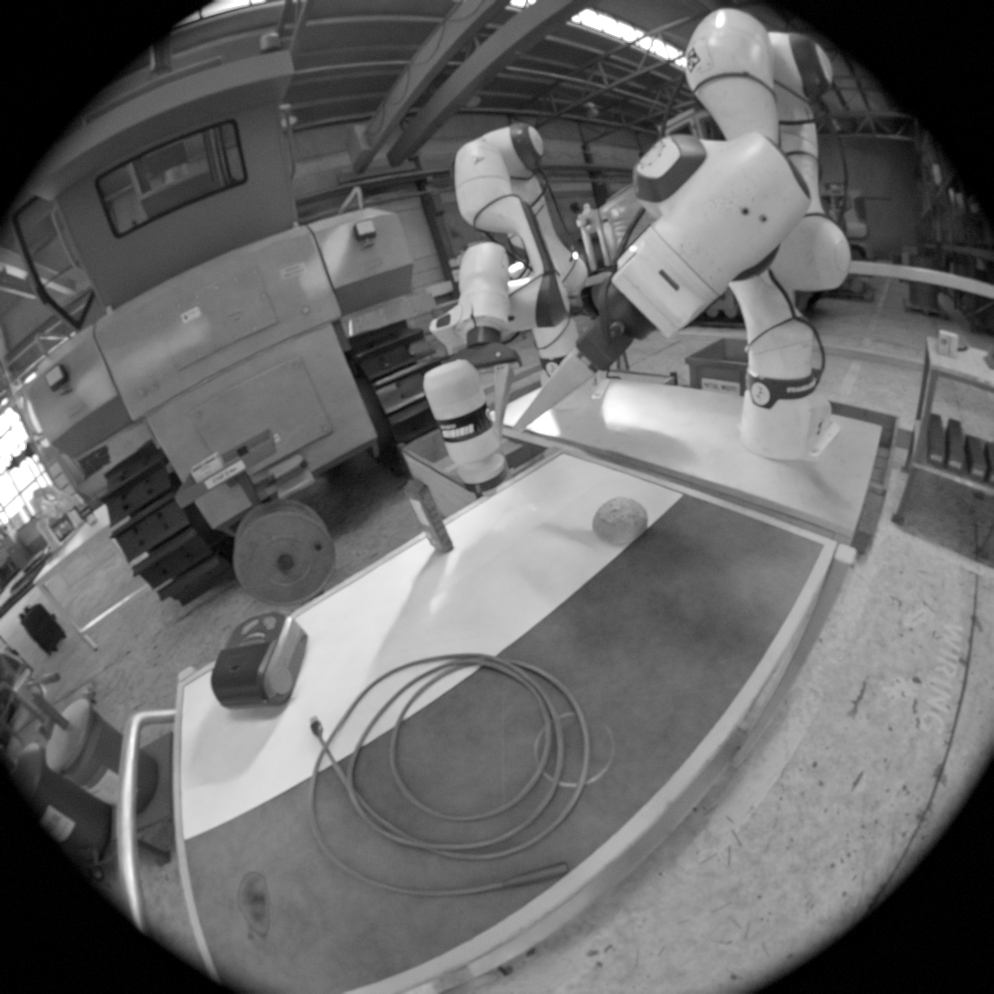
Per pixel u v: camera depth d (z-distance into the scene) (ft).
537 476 2.153
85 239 3.505
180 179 4.373
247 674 1.122
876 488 3.268
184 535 5.836
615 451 2.364
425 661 1.247
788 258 1.196
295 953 0.427
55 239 18.653
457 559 1.709
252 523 4.353
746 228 0.673
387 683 1.210
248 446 4.747
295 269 5.521
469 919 0.534
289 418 6.273
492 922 0.521
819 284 1.167
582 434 2.701
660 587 1.255
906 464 4.422
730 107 0.807
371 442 7.570
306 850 0.716
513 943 1.447
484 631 1.317
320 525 4.906
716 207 0.678
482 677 1.155
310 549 4.910
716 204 0.675
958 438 2.952
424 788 0.863
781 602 1.016
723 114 0.859
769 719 1.686
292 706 1.186
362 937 0.495
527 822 0.719
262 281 5.278
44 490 5.907
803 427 1.638
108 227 3.738
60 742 1.773
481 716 1.032
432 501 1.642
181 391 5.065
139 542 5.340
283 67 3.212
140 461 5.940
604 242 19.177
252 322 5.406
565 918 1.551
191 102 2.752
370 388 8.111
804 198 0.575
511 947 1.421
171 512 5.701
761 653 0.908
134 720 1.095
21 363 20.832
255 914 0.514
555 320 2.094
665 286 0.795
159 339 4.571
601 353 1.020
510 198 1.895
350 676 1.267
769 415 1.737
